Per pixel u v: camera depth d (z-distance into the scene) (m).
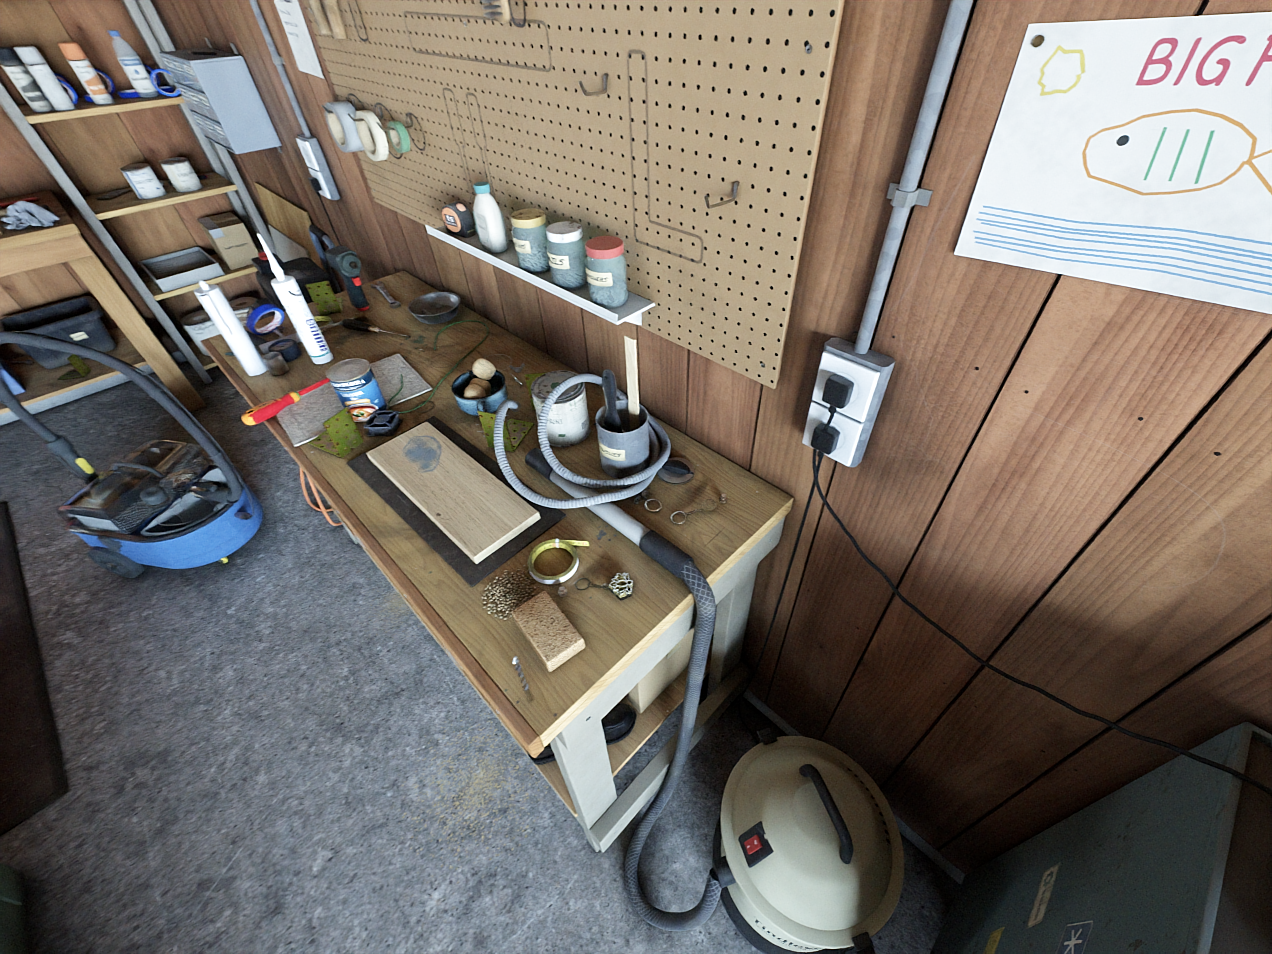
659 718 1.383
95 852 1.431
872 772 1.334
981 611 0.853
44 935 1.316
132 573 2.021
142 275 2.876
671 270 0.917
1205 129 0.449
